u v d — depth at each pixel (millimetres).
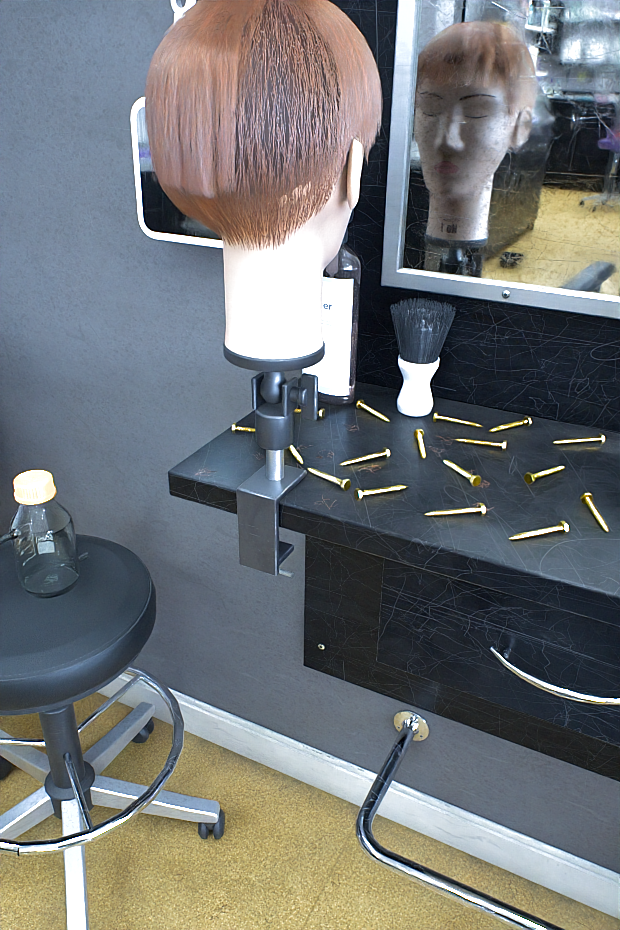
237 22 523
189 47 523
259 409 746
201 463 823
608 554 683
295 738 1452
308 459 835
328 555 1197
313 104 544
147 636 1101
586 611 650
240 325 674
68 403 1347
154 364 1218
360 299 988
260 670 1415
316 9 555
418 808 1356
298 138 548
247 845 1355
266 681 1420
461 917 1247
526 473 794
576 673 708
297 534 1232
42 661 987
